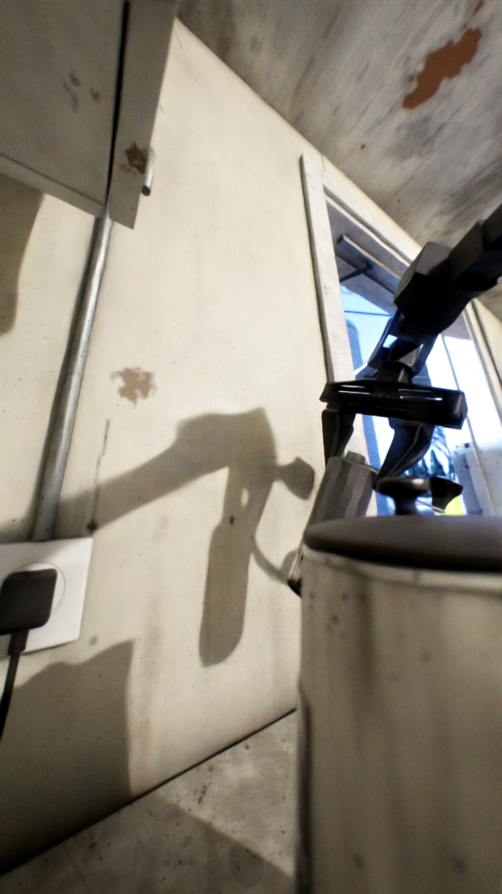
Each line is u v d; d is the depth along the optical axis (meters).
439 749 0.061
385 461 0.259
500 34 0.662
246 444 0.397
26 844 0.194
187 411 0.360
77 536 0.260
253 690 0.306
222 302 0.452
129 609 0.265
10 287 0.289
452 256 0.222
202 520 0.330
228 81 0.682
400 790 0.063
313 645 0.097
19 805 0.197
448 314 0.261
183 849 0.183
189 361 0.384
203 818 0.201
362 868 0.065
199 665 0.284
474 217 1.093
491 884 0.051
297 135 0.821
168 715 0.258
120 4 0.109
